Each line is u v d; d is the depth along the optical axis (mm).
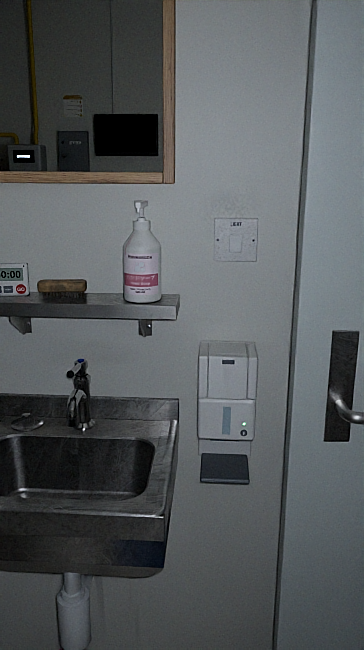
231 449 1251
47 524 924
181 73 1061
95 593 1397
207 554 1345
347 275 907
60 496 1175
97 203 1137
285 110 1067
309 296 918
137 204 1029
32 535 932
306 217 884
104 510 918
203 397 1122
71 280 1134
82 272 1177
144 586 1382
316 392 963
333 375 950
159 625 1411
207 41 1043
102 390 1247
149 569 972
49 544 937
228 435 1140
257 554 1337
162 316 1086
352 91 832
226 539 1331
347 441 982
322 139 852
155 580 1375
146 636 1423
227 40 1041
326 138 851
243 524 1317
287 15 1023
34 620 1431
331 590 1072
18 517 924
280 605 1085
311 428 982
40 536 934
